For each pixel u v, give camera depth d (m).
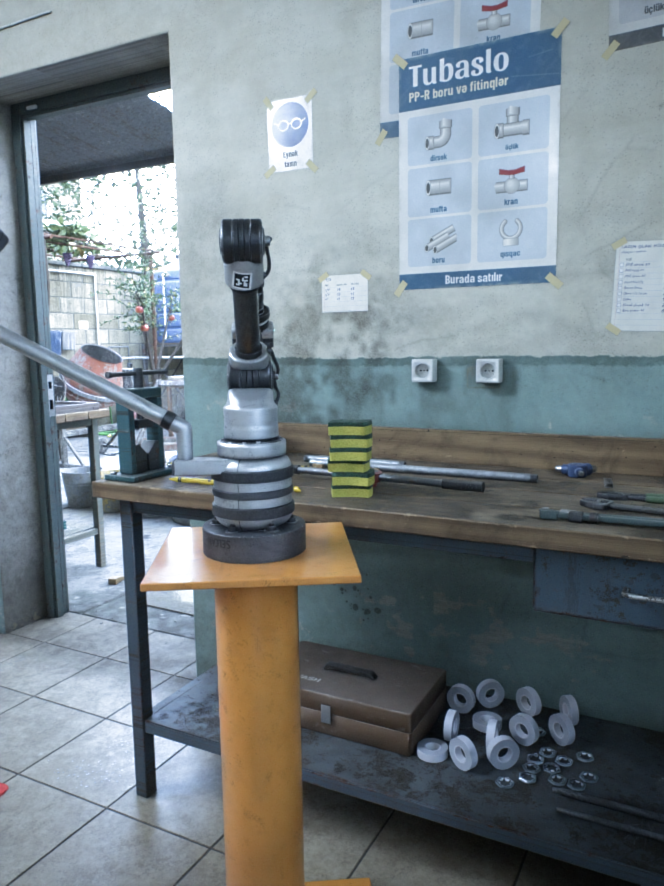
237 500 1.168
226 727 1.237
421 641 2.105
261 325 1.393
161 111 3.846
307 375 2.169
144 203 13.446
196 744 1.793
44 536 3.127
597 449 1.779
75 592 3.493
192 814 1.829
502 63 1.794
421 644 2.106
